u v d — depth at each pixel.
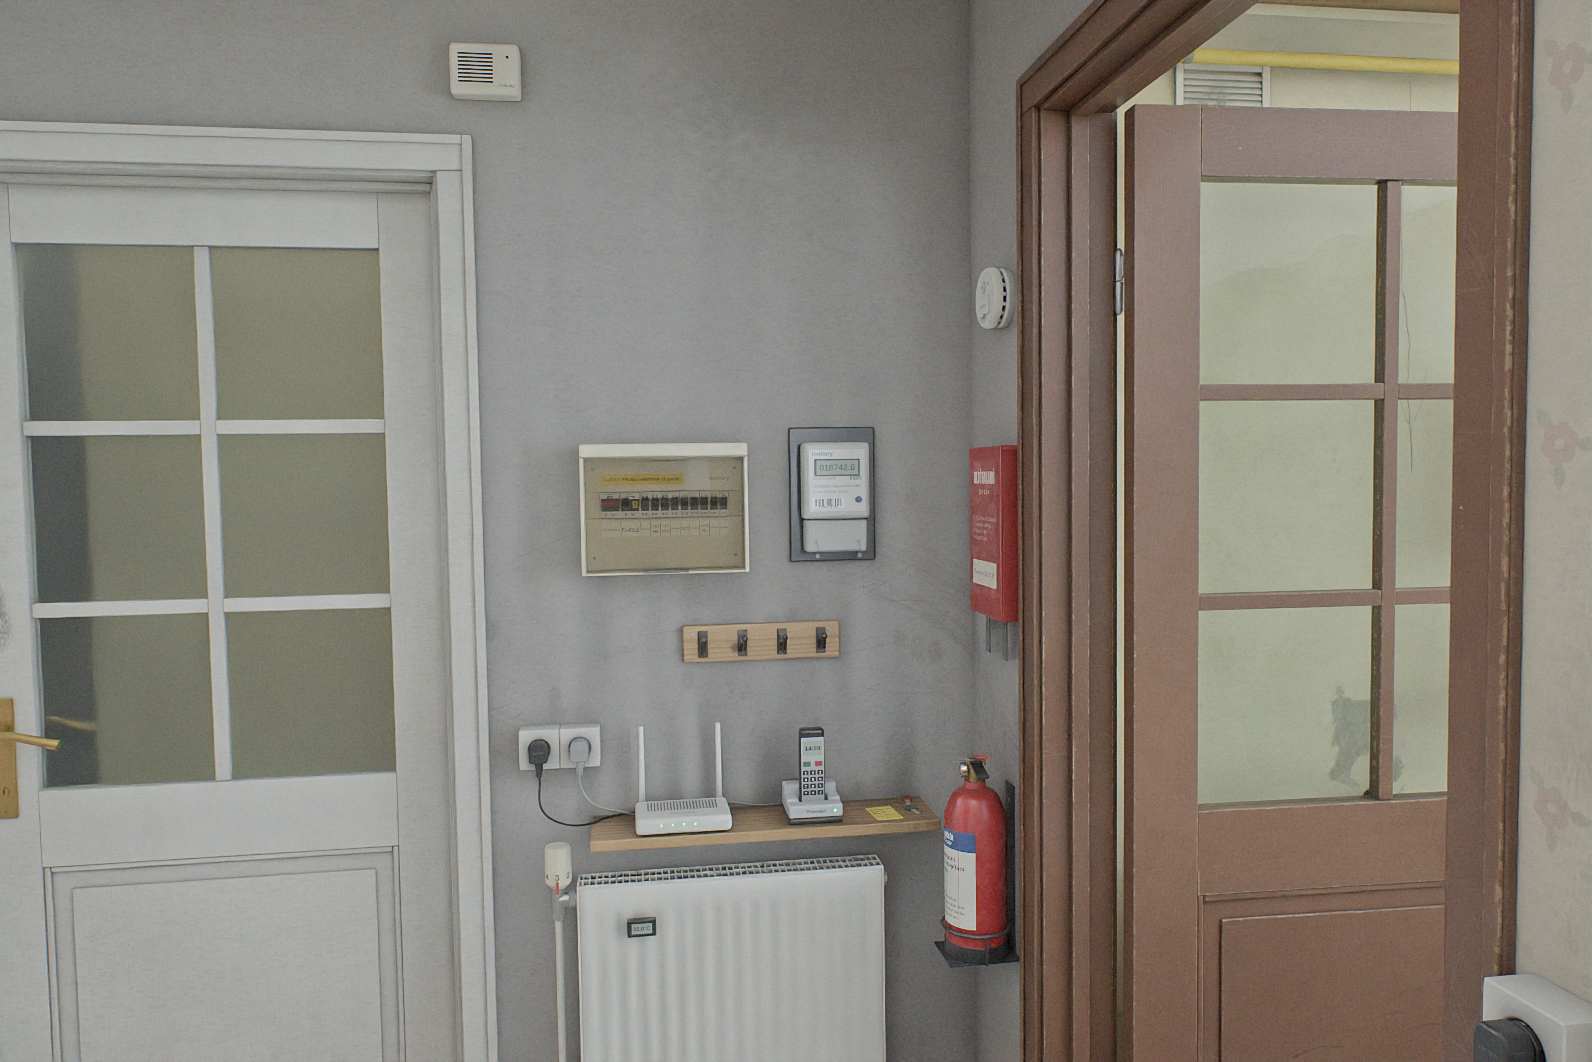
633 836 1.917
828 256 2.056
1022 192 1.780
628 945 1.957
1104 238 1.749
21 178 1.886
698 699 2.060
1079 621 1.762
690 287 2.021
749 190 2.028
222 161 1.879
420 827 2.070
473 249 1.944
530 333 1.982
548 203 1.975
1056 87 1.647
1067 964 1.800
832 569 2.086
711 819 1.925
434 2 1.930
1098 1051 1.816
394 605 2.043
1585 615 0.759
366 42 1.916
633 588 2.032
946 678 2.131
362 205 2.001
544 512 2.001
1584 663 0.760
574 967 2.049
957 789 1.926
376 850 2.063
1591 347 0.749
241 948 2.038
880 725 2.115
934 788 2.138
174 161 1.868
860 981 2.027
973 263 2.080
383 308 2.015
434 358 2.033
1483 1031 0.770
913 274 2.082
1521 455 0.803
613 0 1.975
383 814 2.059
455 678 1.979
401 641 2.048
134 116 1.866
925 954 2.152
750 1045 2.002
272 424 2.002
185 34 1.872
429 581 2.051
